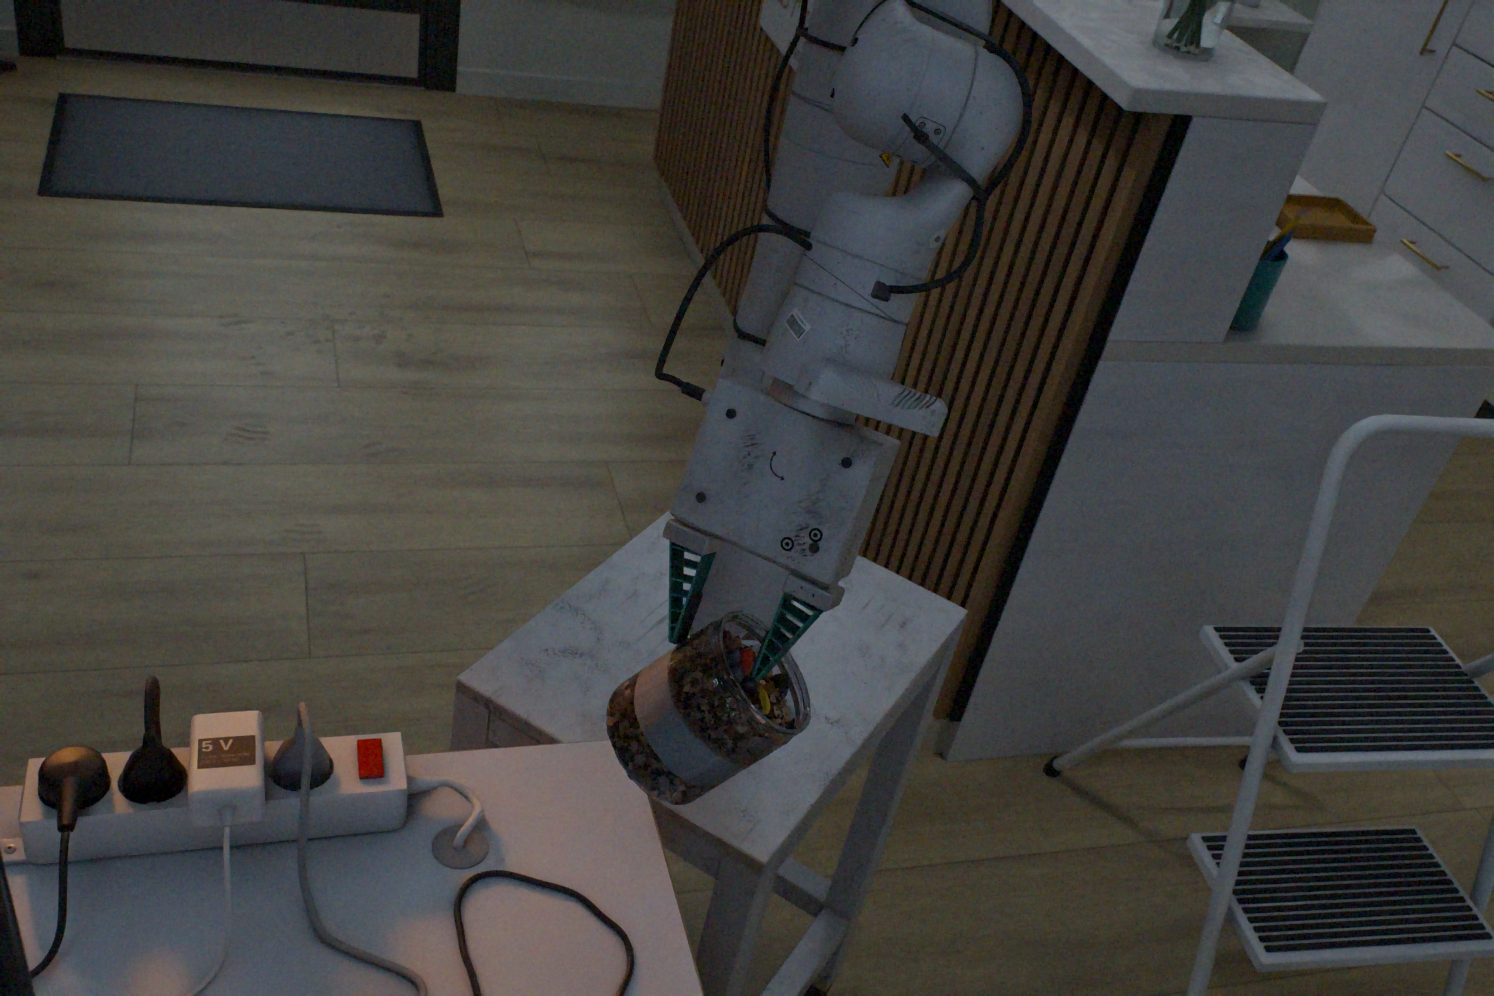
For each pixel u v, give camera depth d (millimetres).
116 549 2260
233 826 932
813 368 747
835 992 1852
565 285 3214
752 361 1129
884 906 1978
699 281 849
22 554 2213
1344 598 2242
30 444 2425
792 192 1069
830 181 1055
